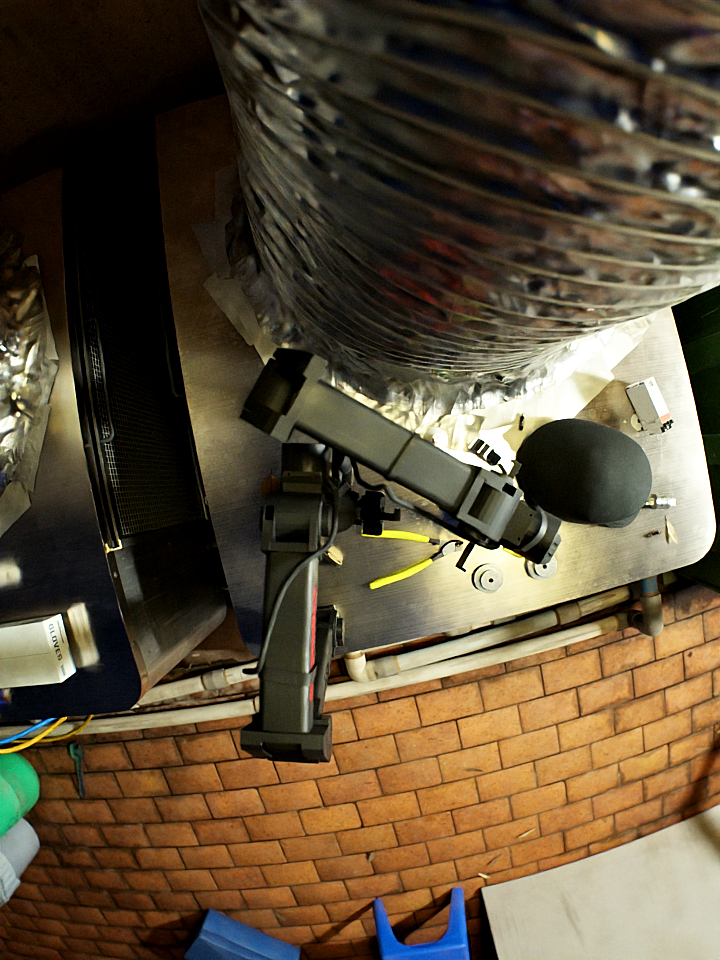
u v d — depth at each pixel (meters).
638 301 0.421
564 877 1.597
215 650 1.559
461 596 0.925
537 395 0.915
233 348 0.889
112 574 0.902
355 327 0.717
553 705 1.616
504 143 0.237
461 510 0.525
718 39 0.130
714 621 1.632
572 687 1.618
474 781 1.618
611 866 1.588
